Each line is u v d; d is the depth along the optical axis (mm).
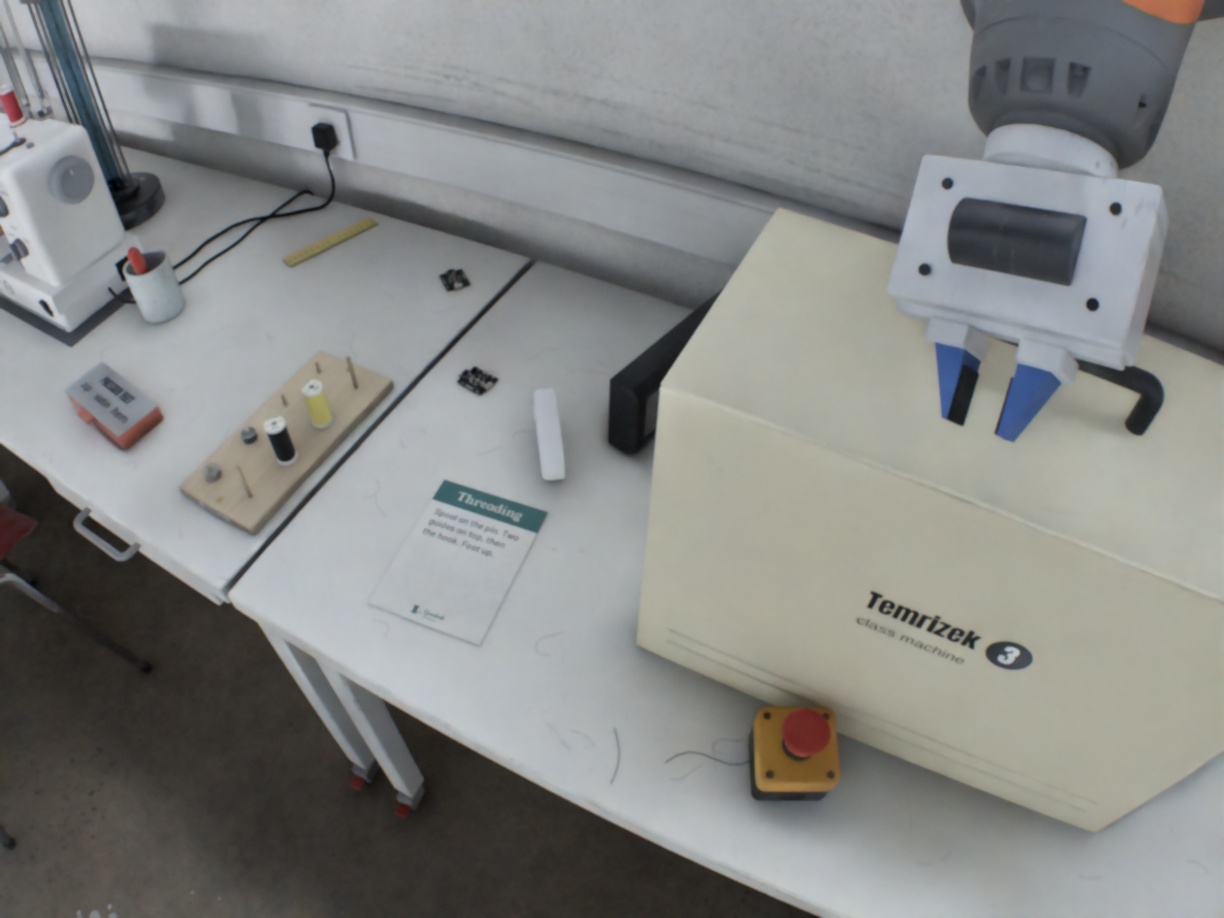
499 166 1085
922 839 610
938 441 462
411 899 1212
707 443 508
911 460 452
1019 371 335
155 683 1454
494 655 730
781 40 822
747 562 572
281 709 1436
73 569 1626
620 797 641
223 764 1353
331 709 1111
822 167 906
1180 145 676
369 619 752
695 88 913
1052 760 559
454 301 1084
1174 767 494
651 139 991
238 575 787
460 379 973
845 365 506
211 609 1577
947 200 359
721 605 626
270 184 1317
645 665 726
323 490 858
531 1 927
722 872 615
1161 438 467
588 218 1076
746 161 949
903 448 458
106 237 1038
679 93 927
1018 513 425
